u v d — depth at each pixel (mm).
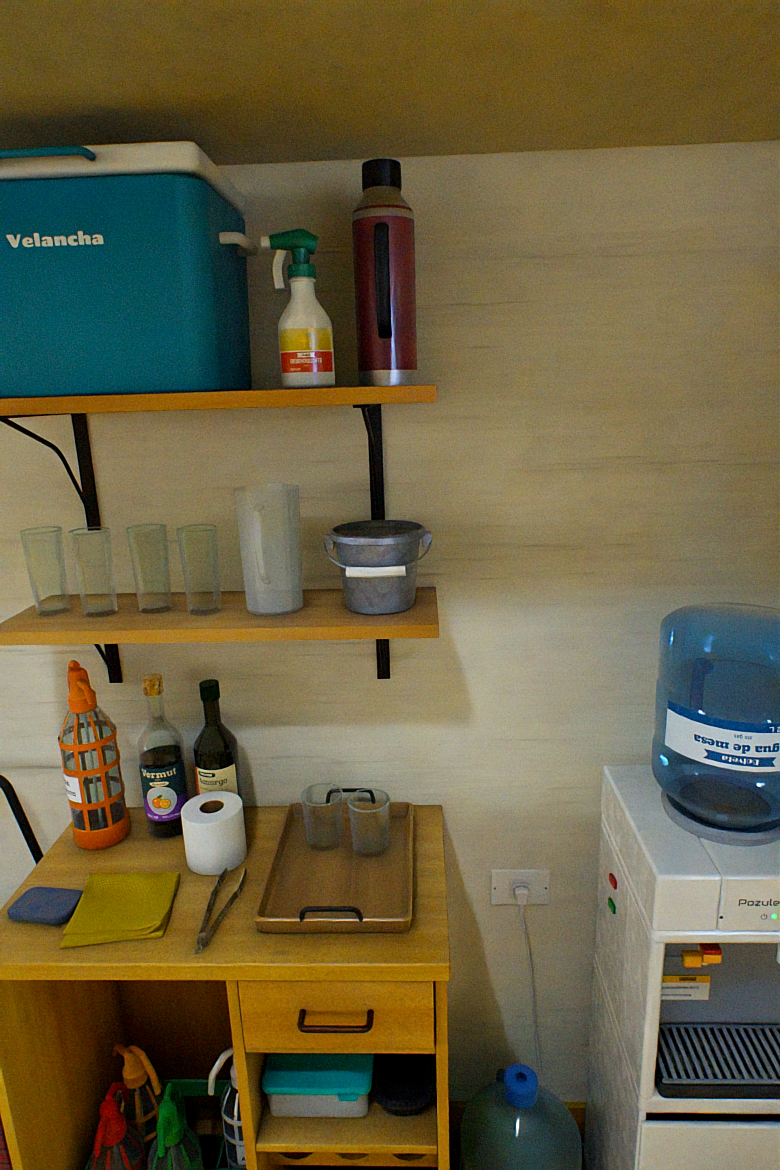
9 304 937
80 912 1135
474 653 1343
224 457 1264
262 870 1244
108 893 1182
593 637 1327
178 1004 1565
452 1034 1576
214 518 1294
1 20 686
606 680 1348
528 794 1416
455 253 1165
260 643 1353
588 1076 1514
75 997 1366
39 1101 1234
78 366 957
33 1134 1214
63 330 945
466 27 728
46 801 1458
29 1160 1200
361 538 1106
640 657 1334
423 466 1256
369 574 1109
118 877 1205
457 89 879
